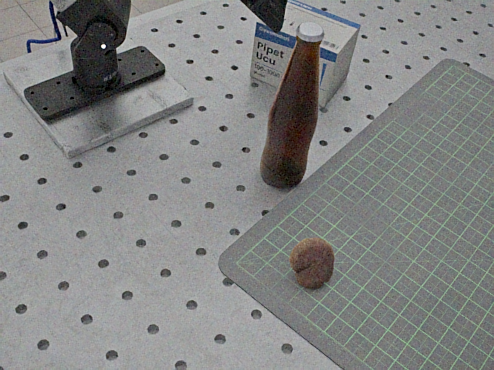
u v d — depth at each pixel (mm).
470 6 1148
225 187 766
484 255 730
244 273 678
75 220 707
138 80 858
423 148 851
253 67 911
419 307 670
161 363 598
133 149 795
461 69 995
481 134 886
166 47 955
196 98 878
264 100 890
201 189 760
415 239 737
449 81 968
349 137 854
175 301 647
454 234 748
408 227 749
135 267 671
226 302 653
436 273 705
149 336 616
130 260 677
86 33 746
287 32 841
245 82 914
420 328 652
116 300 641
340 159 819
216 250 699
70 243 684
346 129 873
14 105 830
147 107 833
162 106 837
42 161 765
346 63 898
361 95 922
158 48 951
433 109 914
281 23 803
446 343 642
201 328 629
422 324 656
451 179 814
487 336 653
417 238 738
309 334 634
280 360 613
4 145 777
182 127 833
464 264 718
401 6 1118
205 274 675
